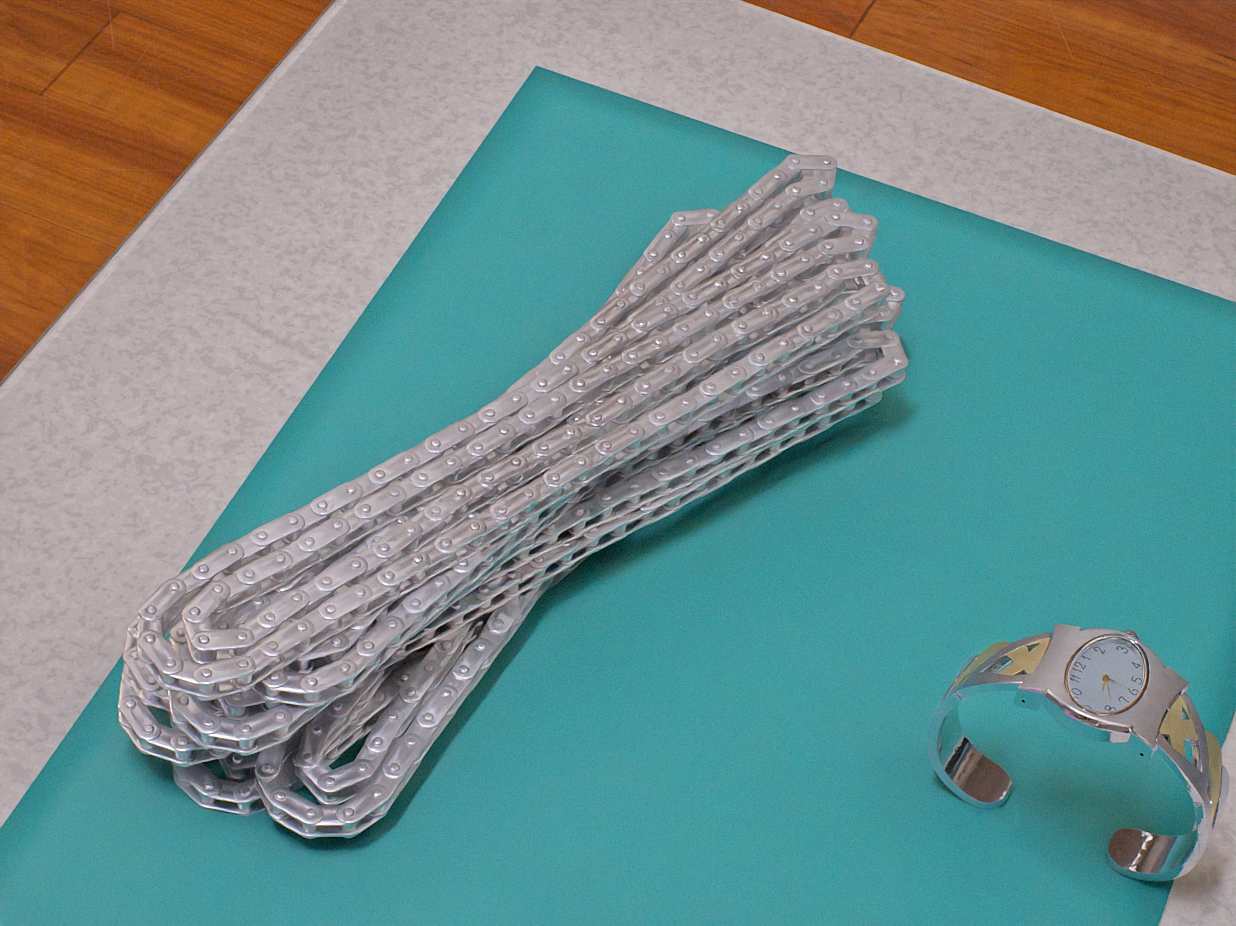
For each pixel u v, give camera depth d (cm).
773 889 67.8
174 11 200.0
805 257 75.5
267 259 79.8
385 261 80.2
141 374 76.7
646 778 69.5
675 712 70.8
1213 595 74.7
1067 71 204.1
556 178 82.7
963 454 77.2
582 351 72.8
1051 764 70.8
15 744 68.7
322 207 81.3
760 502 75.5
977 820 69.5
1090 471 77.2
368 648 66.8
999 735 71.2
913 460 76.9
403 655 69.7
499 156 83.1
